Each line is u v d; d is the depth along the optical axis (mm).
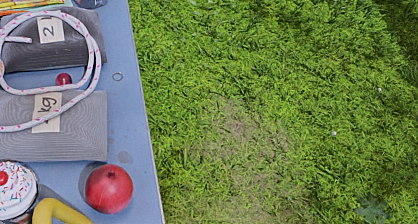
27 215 606
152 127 1514
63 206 546
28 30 776
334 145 1582
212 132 1538
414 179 1551
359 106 1699
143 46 1708
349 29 1933
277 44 1819
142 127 779
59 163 719
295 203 1434
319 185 1483
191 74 1666
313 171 1510
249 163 1491
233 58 1741
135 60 859
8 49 782
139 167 735
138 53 1685
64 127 684
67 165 719
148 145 761
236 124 1571
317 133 1600
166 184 1405
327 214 1429
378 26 1971
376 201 1481
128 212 690
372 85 1769
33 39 777
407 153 1609
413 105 1742
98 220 677
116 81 825
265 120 1599
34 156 684
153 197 710
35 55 772
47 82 802
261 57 1766
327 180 1498
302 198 1447
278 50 1801
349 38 1901
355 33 1924
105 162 731
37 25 775
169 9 1840
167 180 1413
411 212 1477
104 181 615
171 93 1604
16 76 799
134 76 838
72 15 821
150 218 690
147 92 1591
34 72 810
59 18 798
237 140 1534
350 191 1488
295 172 1498
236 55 1752
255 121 1590
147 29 1760
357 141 1606
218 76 1680
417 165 1586
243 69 1717
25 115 684
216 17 1854
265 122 1594
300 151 1547
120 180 625
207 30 1805
